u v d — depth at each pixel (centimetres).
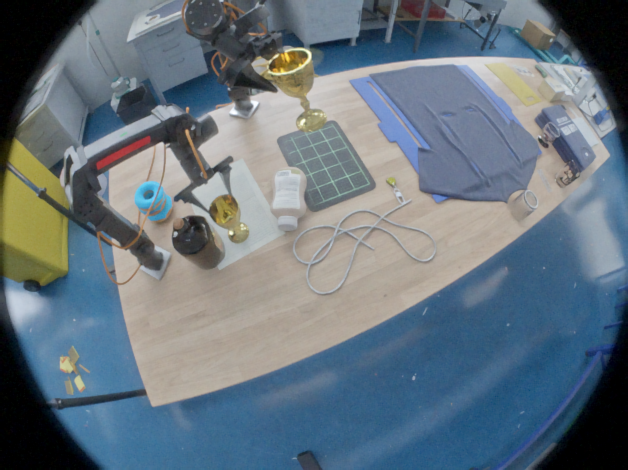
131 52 189.6
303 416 128.9
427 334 145.7
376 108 96.1
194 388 62.2
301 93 44.3
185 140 52.8
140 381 130.0
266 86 44.2
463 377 135.3
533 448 108.9
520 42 298.9
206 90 214.0
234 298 71.7
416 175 86.4
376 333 146.3
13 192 99.1
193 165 54.5
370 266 75.5
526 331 143.4
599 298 148.2
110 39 162.0
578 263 160.5
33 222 119.3
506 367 135.6
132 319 67.9
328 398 133.0
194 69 192.3
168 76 184.7
